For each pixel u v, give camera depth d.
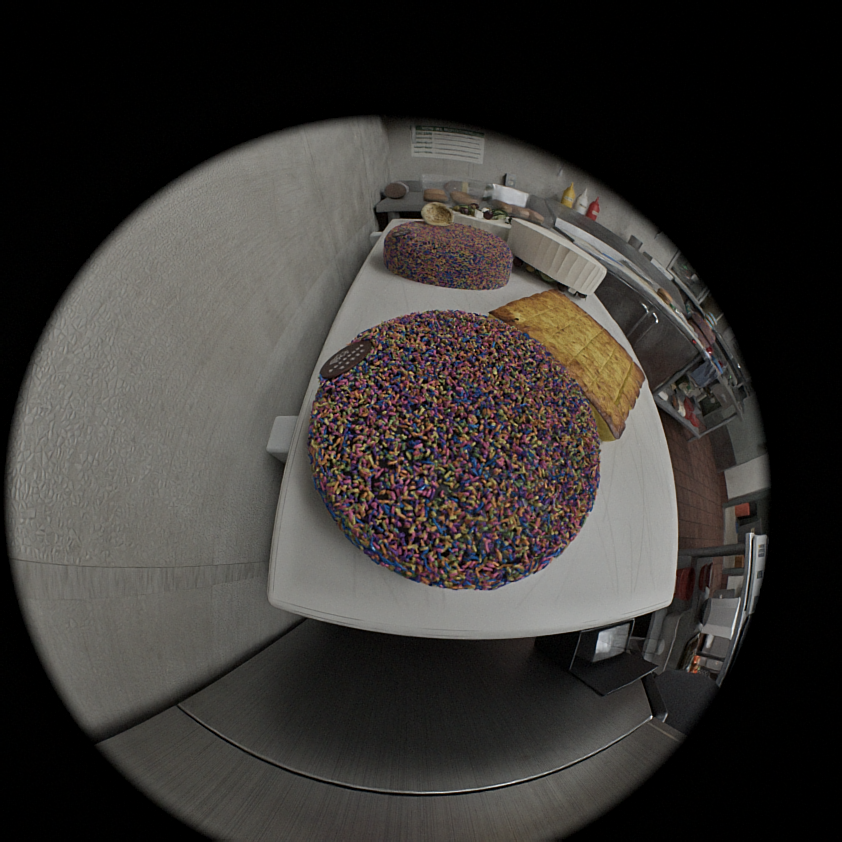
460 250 0.197
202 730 0.085
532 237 0.170
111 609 0.076
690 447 0.942
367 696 0.223
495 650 0.374
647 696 0.088
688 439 0.926
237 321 0.184
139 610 0.107
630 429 0.199
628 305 0.419
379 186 0.341
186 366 0.141
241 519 0.277
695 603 0.493
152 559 0.133
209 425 0.196
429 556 0.119
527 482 0.124
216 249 0.095
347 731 0.152
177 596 0.159
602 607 0.165
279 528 0.209
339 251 0.343
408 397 0.139
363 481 0.132
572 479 0.121
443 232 0.201
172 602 0.151
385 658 0.339
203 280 0.108
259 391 0.271
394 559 0.128
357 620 0.189
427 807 0.058
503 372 0.133
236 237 0.105
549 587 0.179
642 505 0.179
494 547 0.120
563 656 0.266
